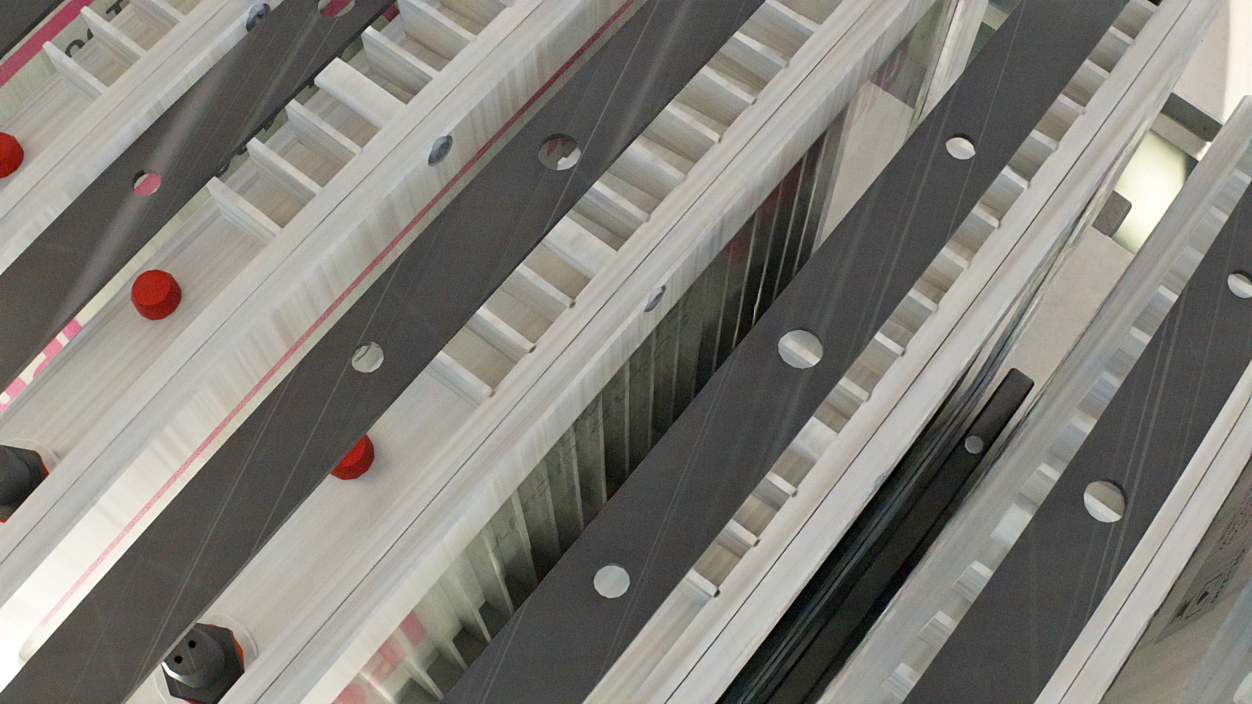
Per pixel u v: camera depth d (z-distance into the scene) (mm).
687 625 306
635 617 256
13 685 249
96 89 345
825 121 358
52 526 298
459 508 301
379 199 331
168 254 347
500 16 352
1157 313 329
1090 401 325
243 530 262
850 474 304
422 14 355
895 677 292
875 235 288
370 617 291
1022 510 303
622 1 377
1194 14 355
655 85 302
